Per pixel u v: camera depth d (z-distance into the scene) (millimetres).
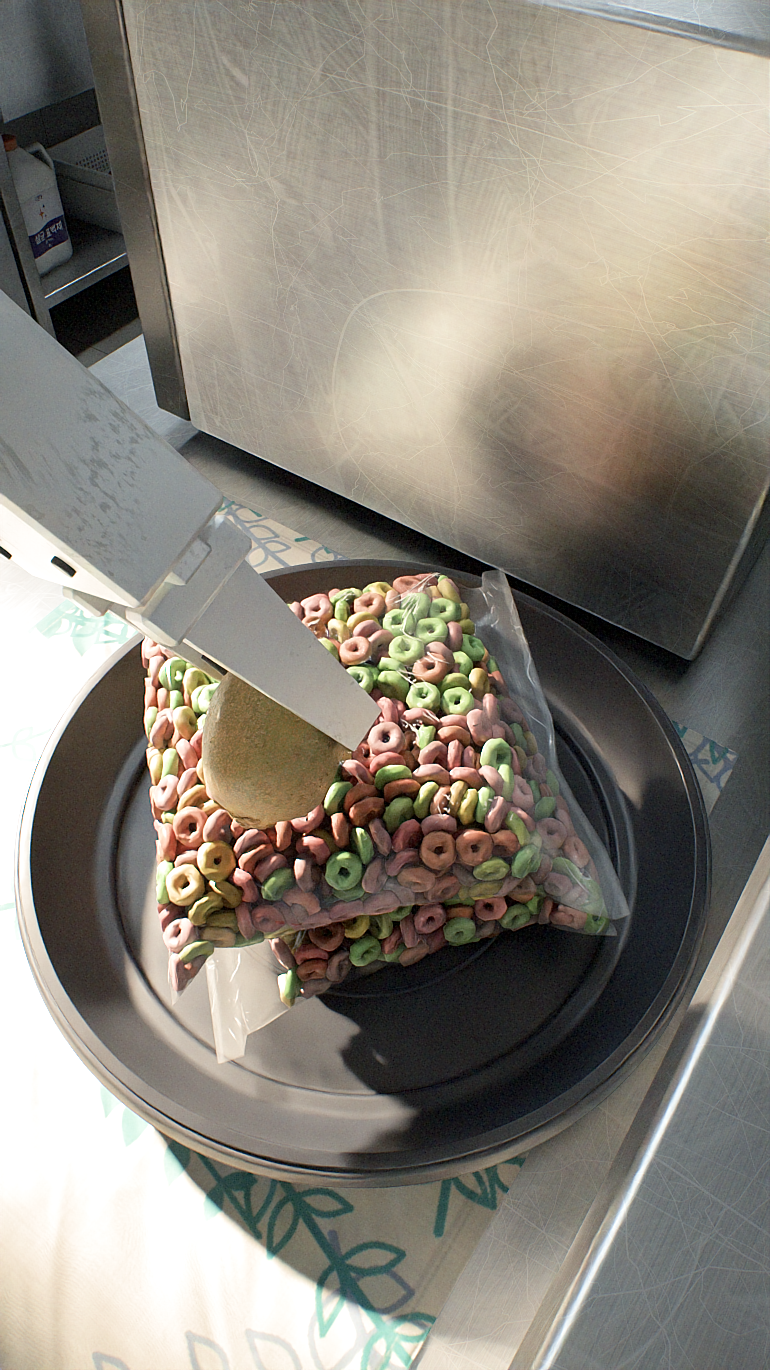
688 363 363
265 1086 341
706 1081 212
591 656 444
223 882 296
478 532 500
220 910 299
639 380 381
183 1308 301
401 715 330
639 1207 195
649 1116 216
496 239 375
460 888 317
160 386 580
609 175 331
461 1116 328
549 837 357
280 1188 326
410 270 411
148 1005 359
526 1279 310
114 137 459
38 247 1966
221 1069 344
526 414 428
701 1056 216
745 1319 182
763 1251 190
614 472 420
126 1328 297
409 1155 299
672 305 351
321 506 563
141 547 190
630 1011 342
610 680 438
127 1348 293
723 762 449
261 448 561
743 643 500
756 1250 190
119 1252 311
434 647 342
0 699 463
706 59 286
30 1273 306
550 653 460
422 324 427
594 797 430
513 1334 300
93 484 182
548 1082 331
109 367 655
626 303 361
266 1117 326
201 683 344
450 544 520
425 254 400
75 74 1743
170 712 337
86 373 178
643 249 342
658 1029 329
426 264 403
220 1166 330
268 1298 304
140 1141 335
